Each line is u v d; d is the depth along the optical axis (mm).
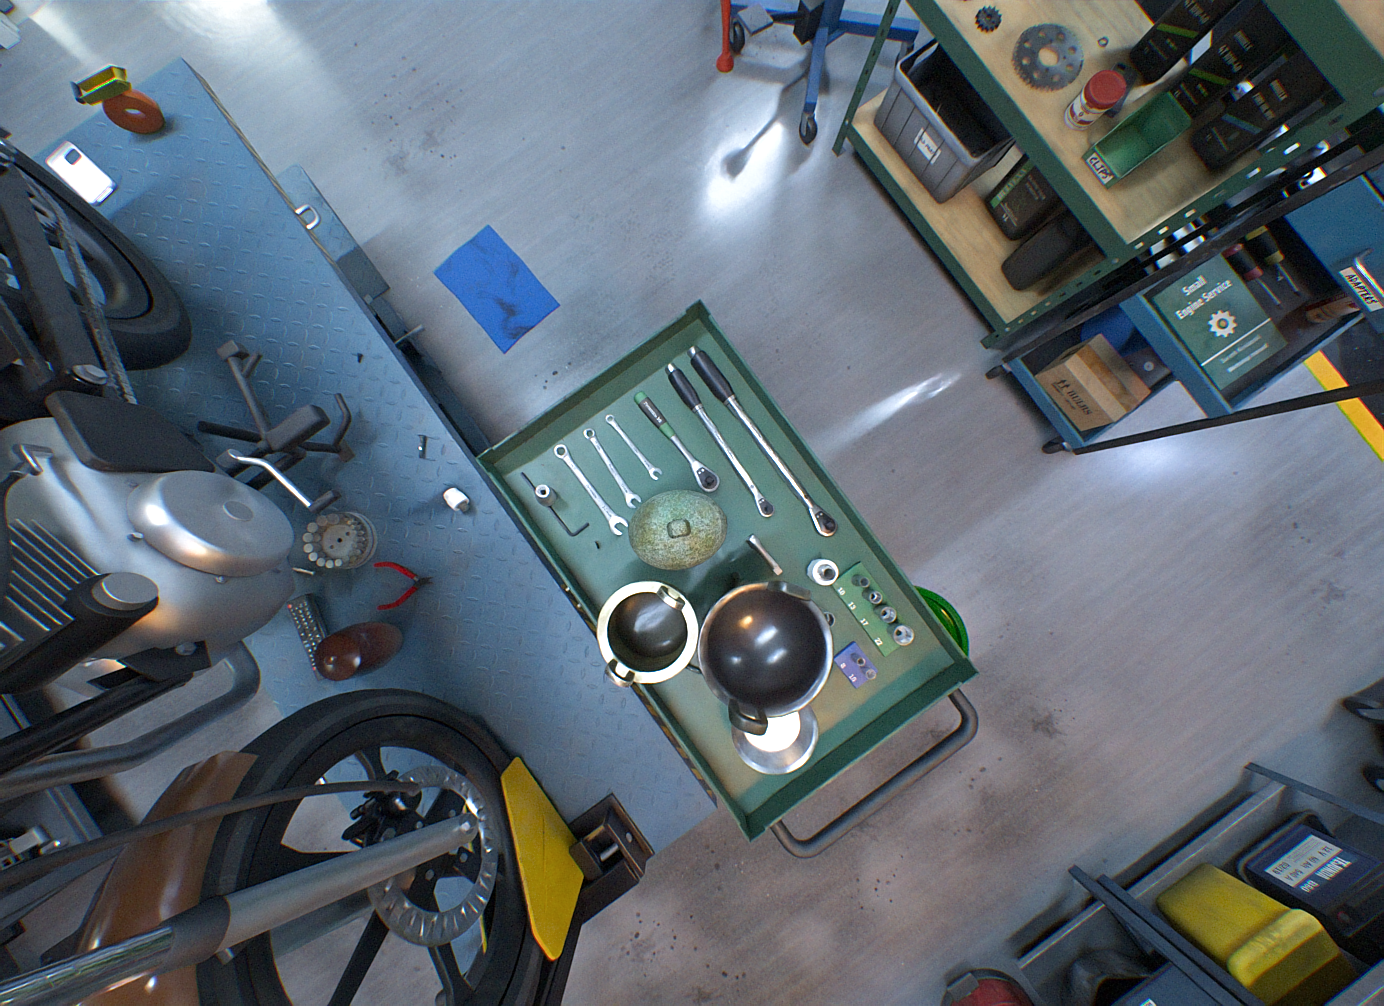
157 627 498
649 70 1555
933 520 1490
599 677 922
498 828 793
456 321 1525
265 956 426
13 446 463
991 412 1503
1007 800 1454
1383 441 1492
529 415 1511
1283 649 1468
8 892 1303
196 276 960
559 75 1556
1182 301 983
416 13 1568
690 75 1554
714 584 650
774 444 657
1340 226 698
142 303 820
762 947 1440
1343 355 1504
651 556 485
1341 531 1482
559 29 1563
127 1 1575
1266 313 1003
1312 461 1491
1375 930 1152
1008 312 1394
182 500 528
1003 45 1032
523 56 1560
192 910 355
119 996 338
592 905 835
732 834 1454
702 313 637
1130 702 1464
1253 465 1491
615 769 915
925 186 1403
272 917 394
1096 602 1477
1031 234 1403
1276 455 1492
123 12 1573
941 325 1515
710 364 633
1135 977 1212
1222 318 981
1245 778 1453
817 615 490
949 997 1413
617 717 919
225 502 575
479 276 1528
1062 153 1022
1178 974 1111
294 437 661
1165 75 1027
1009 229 1373
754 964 1438
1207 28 915
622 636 567
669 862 1452
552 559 603
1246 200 1027
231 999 380
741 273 1526
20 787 407
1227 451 1494
